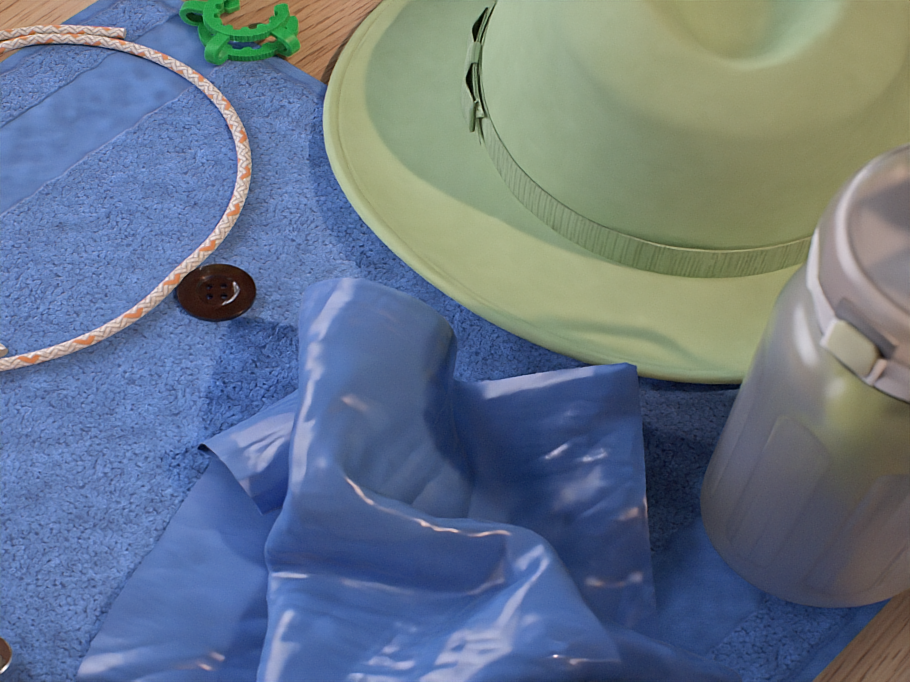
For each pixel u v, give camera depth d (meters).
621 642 0.521
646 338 0.649
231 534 0.599
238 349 0.648
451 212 0.679
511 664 0.513
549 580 0.530
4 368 0.637
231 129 0.704
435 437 0.583
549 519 0.598
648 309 0.658
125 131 0.707
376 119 0.706
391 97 0.714
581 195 0.634
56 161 0.698
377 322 0.579
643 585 0.592
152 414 0.631
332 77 0.717
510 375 0.644
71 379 0.639
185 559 0.595
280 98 0.719
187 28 0.741
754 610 0.591
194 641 0.572
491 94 0.660
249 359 0.645
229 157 0.700
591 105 0.596
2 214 0.682
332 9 0.754
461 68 0.714
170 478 0.616
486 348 0.650
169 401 0.634
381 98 0.714
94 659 0.570
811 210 0.626
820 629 0.587
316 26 0.748
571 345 0.629
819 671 0.578
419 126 0.703
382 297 0.587
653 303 0.659
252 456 0.576
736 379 0.622
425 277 0.638
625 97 0.582
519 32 0.632
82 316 0.655
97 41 0.730
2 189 0.689
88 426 0.627
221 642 0.575
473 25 0.691
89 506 0.609
